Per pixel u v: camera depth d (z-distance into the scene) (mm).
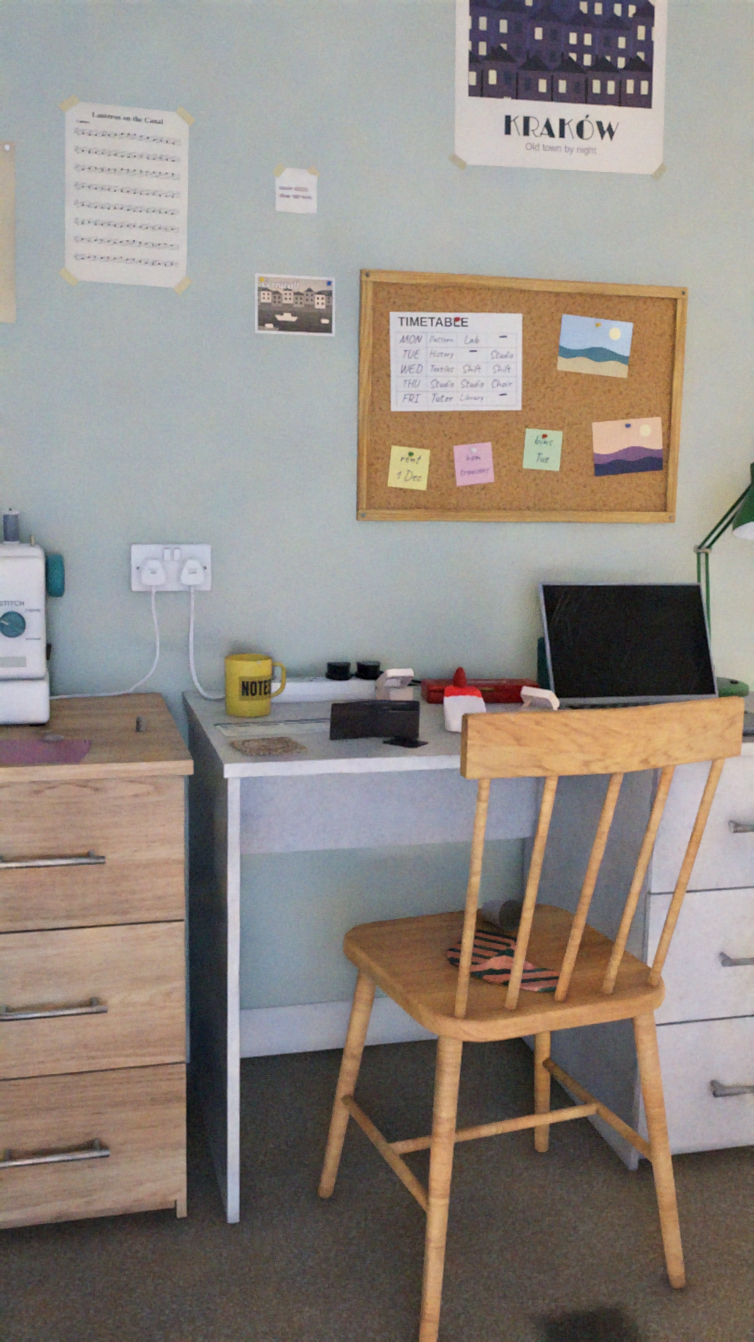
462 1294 1844
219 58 2257
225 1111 1998
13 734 2015
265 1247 1944
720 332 2577
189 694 2381
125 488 2335
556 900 2467
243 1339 1741
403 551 2485
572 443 2527
